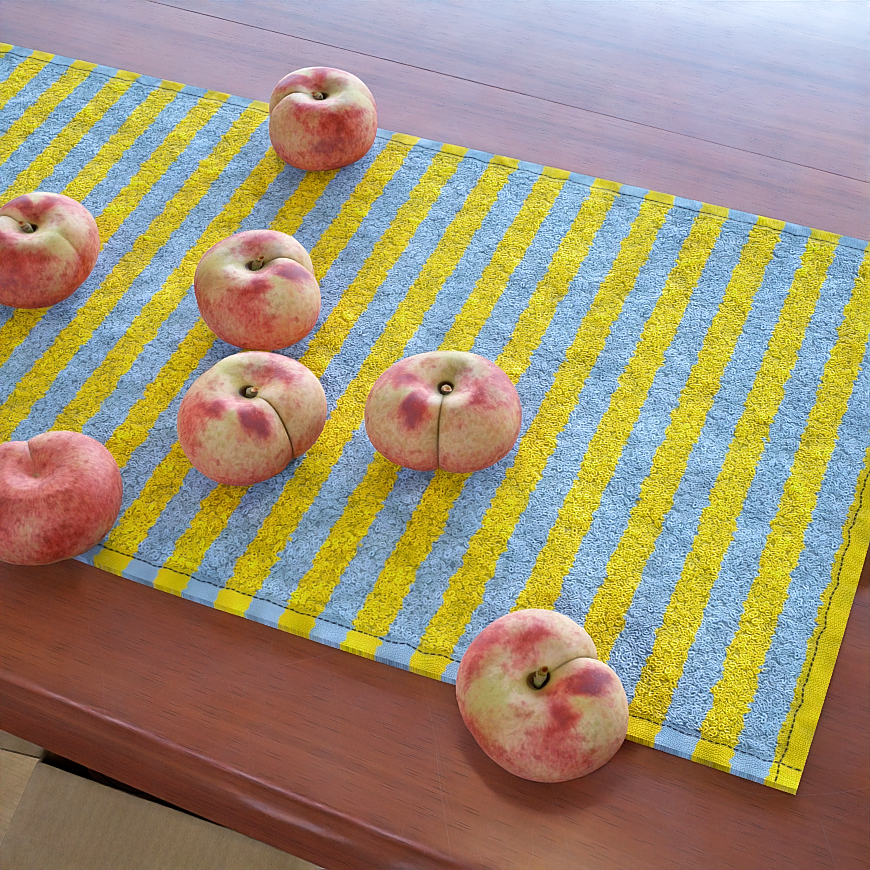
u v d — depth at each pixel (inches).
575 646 24.91
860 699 26.17
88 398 30.94
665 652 26.66
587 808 24.88
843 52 39.00
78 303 32.83
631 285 32.95
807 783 25.11
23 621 27.52
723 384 30.94
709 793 25.02
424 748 25.67
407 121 37.27
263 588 27.71
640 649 26.71
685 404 30.59
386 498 29.08
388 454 28.93
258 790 25.46
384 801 25.02
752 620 27.08
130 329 32.27
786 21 39.97
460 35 39.72
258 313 30.67
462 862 24.30
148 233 34.33
